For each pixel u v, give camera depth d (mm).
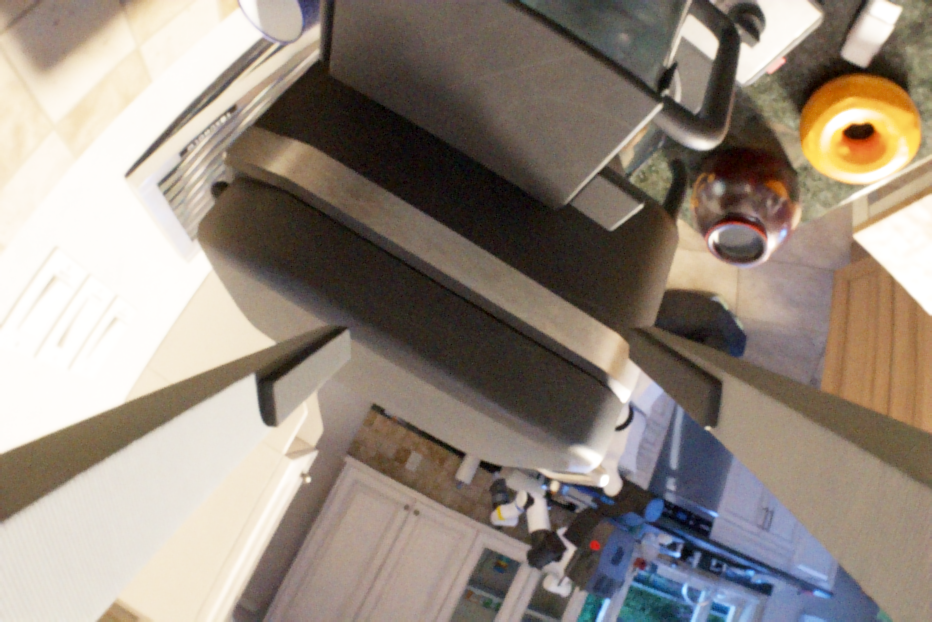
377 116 200
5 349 336
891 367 1060
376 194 189
